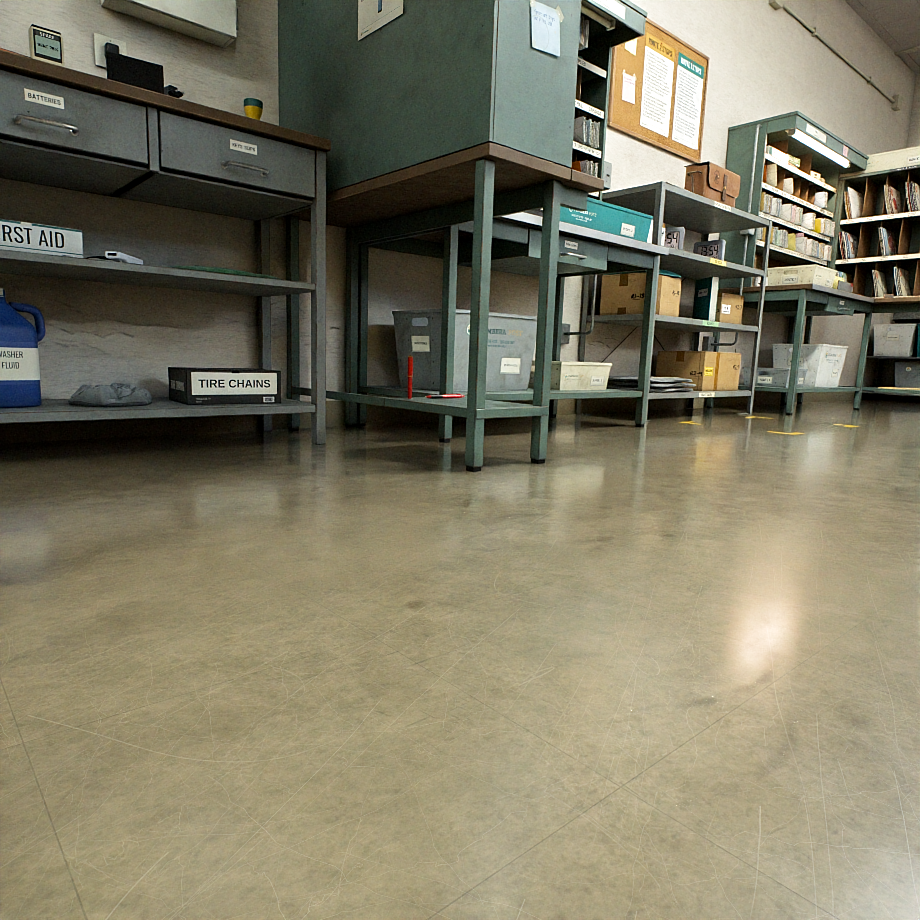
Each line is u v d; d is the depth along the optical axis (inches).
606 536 43.08
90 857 14.71
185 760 18.27
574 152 116.79
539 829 16.07
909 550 42.21
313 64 80.61
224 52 82.96
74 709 20.62
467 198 76.27
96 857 14.72
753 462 78.31
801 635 28.24
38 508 45.27
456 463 70.19
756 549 41.23
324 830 15.79
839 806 17.29
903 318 248.85
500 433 99.17
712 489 60.52
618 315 128.86
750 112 168.83
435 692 22.42
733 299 151.27
